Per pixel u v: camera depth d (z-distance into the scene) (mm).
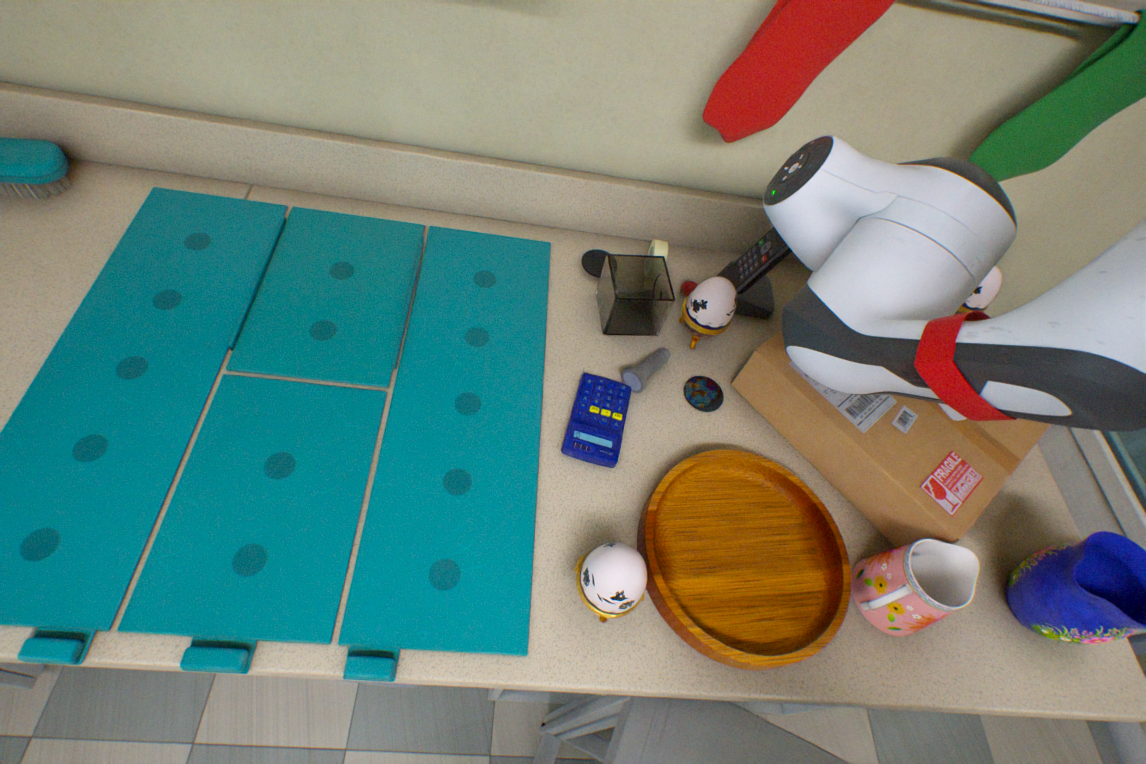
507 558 618
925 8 652
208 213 807
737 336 843
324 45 706
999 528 738
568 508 663
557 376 758
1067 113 658
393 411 689
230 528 591
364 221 844
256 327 721
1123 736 1495
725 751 618
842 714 1452
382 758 1260
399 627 566
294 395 680
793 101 650
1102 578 656
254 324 723
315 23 685
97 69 739
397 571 594
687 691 581
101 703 1235
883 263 414
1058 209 871
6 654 511
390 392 707
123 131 788
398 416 686
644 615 613
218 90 757
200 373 677
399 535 613
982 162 724
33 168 740
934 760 1428
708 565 642
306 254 795
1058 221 889
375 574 589
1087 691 643
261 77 741
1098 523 1026
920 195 415
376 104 766
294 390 684
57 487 586
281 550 587
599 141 801
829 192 457
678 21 671
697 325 776
